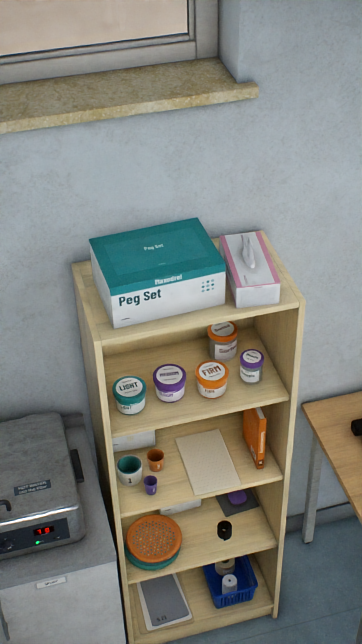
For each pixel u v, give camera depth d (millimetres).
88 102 2099
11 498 2303
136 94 2129
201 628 3116
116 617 2591
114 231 2346
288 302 2211
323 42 2167
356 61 2226
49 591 2416
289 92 2229
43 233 2287
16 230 2259
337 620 3166
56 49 2183
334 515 3481
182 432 2814
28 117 2043
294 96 2240
